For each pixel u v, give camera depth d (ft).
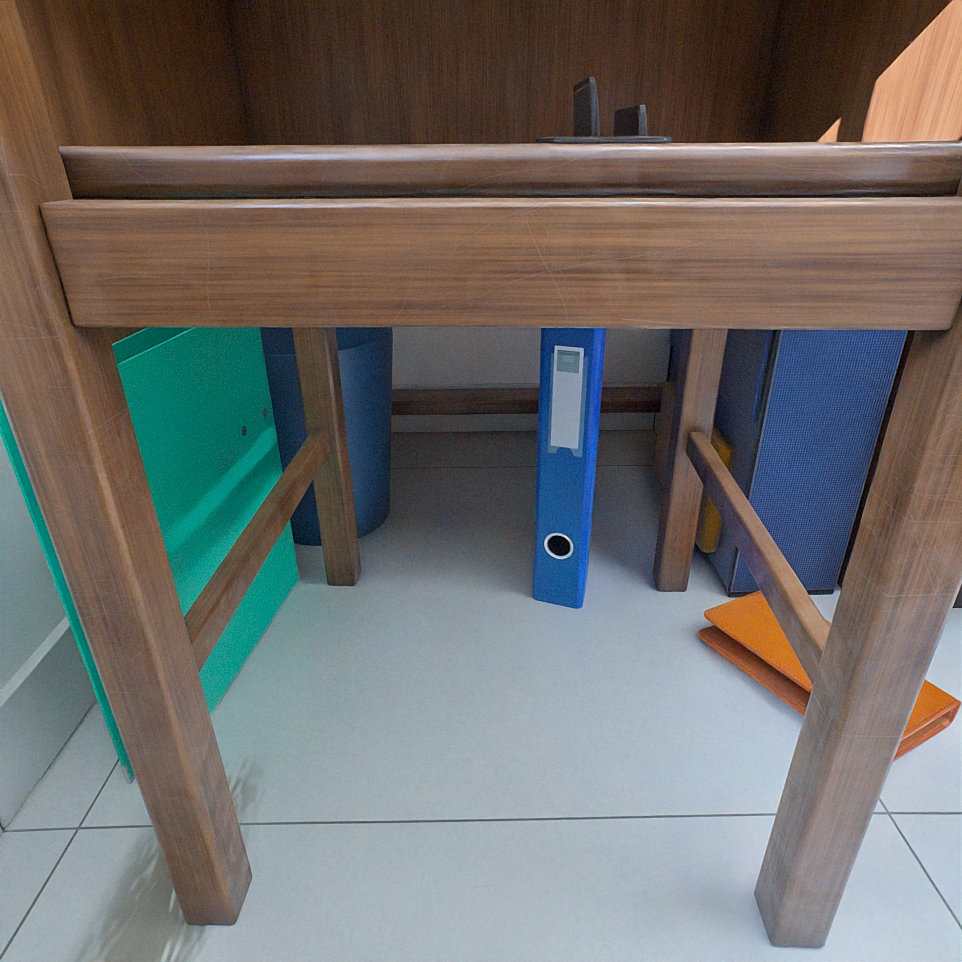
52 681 1.766
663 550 2.349
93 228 0.792
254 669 2.082
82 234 0.796
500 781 1.713
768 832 1.581
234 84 2.888
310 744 1.820
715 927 1.391
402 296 0.816
